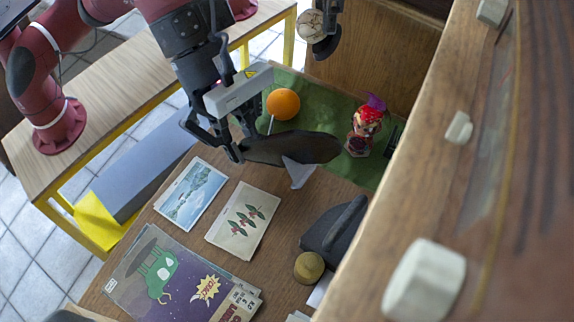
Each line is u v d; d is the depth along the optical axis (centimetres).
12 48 60.1
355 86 97.7
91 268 136.3
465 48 34.3
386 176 25.1
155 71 106.3
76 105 94.8
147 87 102.5
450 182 25.1
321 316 19.5
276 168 76.2
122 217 131.5
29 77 63.3
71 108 90.2
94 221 133.5
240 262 64.7
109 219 134.9
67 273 133.0
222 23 42.5
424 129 27.6
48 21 63.1
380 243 22.3
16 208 145.7
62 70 200.2
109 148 170.7
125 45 112.8
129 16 232.6
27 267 130.4
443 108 29.1
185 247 65.0
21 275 127.6
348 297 20.2
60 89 84.4
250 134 50.4
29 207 147.2
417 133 27.3
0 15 54.4
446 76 31.4
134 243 64.2
